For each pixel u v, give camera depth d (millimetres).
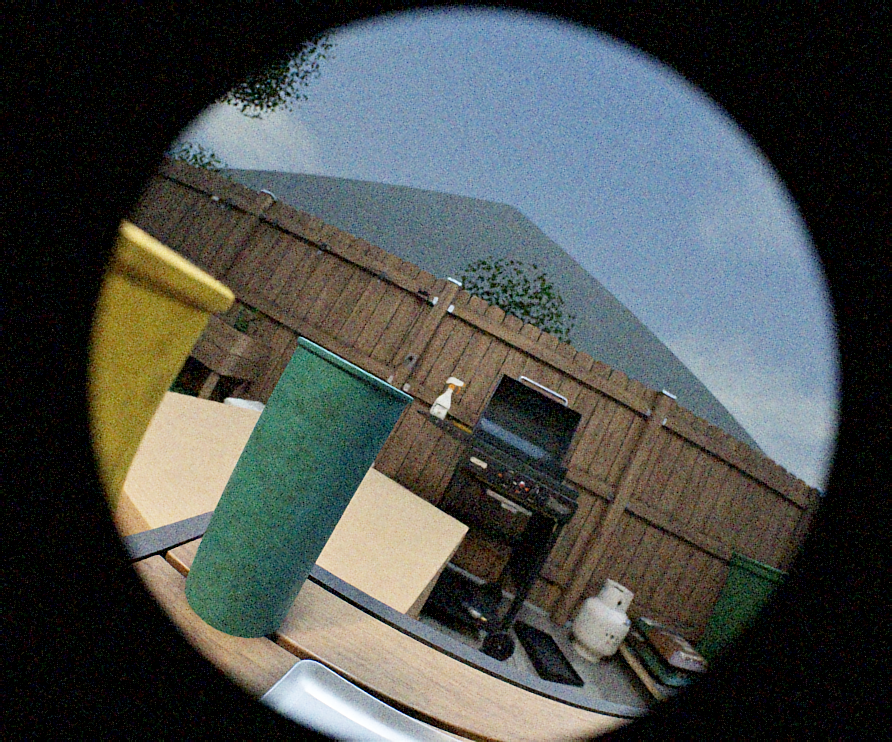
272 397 179
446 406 1673
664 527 2196
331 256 2473
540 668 1427
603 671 1680
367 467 197
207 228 2505
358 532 824
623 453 2302
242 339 1920
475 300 2437
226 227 2506
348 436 175
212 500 585
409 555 830
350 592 262
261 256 2472
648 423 2272
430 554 899
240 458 177
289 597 180
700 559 2201
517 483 1489
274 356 2366
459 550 2203
